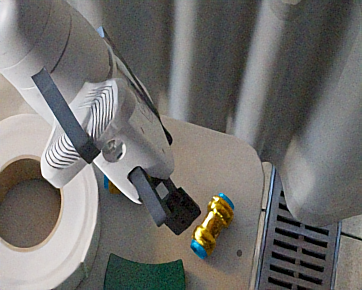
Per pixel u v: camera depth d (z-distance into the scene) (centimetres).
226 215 91.4
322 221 161.9
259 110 128.2
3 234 92.4
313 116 137.3
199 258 92.8
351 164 139.2
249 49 126.7
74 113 68.8
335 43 120.7
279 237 171.2
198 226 91.4
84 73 69.1
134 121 73.2
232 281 92.2
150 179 79.1
